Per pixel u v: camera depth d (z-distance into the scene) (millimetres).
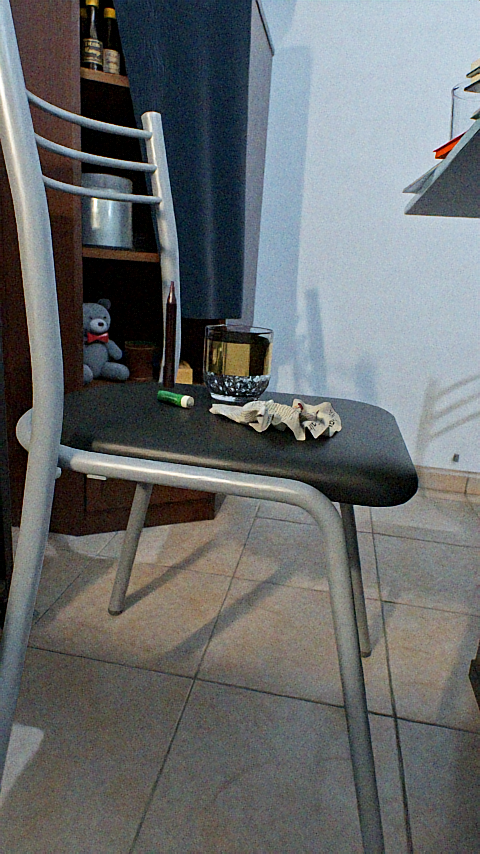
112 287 1731
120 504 1266
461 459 1684
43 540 529
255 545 1283
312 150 1540
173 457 519
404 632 998
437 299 1579
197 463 513
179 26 1045
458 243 1532
